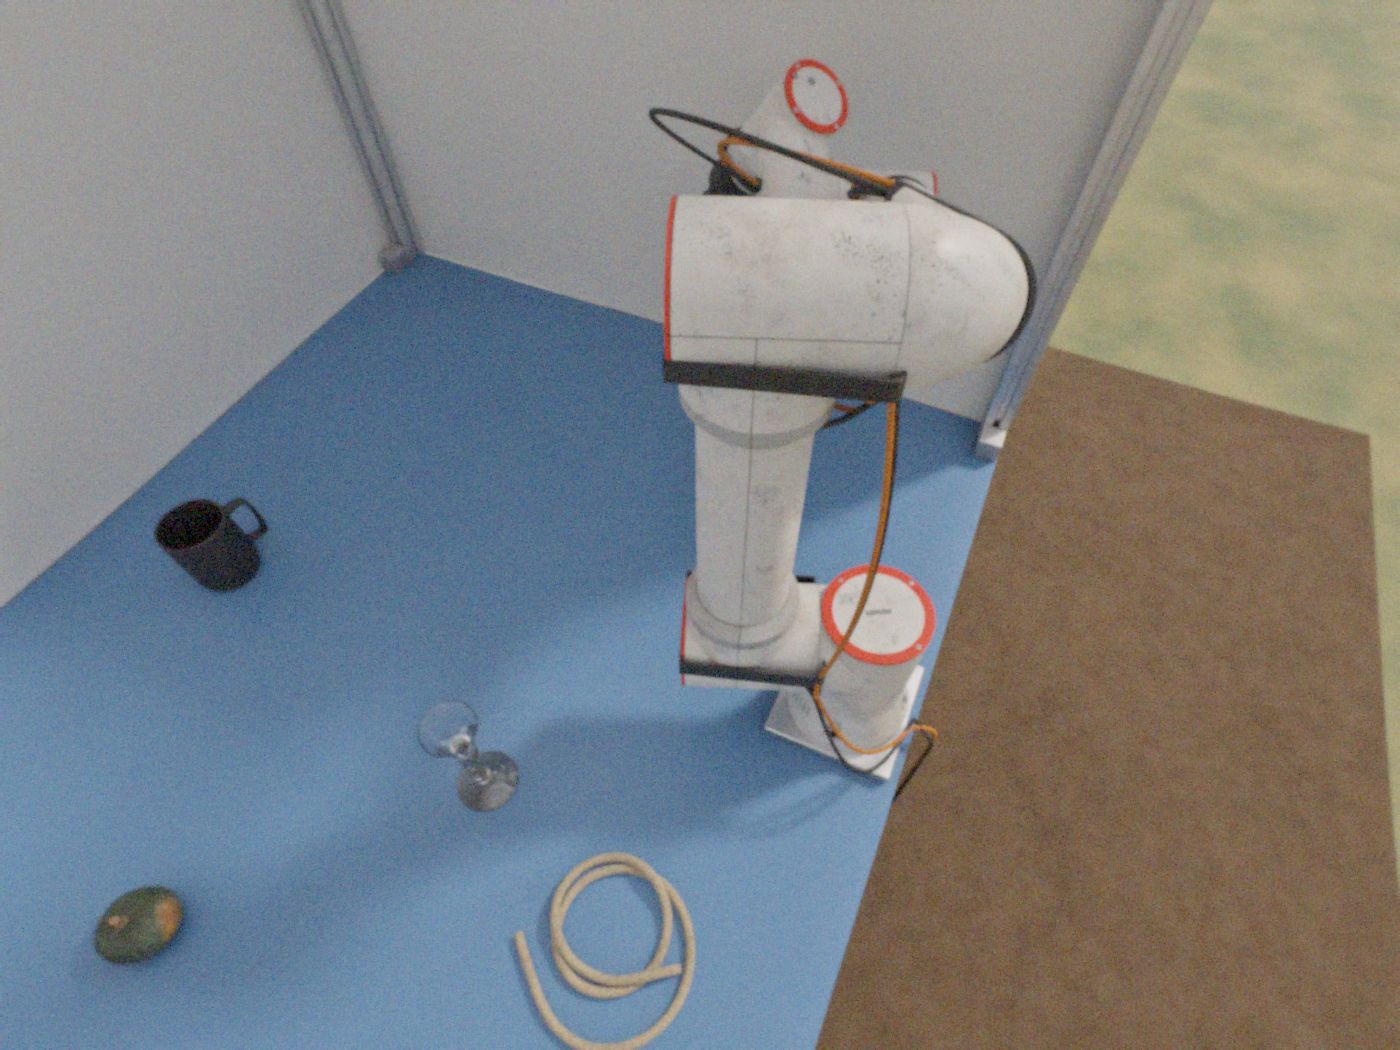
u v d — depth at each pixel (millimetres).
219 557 999
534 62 1085
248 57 1089
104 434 1080
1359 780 1735
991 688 1852
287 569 1076
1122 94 806
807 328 446
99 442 1077
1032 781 1725
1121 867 1622
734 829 883
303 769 916
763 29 927
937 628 1033
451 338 1351
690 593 762
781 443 523
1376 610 1986
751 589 683
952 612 1970
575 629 1027
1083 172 903
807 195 788
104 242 998
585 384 1288
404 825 880
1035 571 2043
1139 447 2298
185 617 1031
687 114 542
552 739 941
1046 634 1937
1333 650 1919
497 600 1051
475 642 1014
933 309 439
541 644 1014
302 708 959
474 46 1105
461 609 1042
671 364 467
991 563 2056
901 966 1513
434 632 1022
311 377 1293
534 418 1243
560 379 1294
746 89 991
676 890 845
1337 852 1646
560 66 1073
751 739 944
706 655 779
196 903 832
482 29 1080
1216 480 2228
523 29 1054
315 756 925
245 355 1244
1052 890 1595
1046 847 1644
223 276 1163
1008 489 2201
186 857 858
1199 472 2245
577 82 1081
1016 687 1854
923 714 1813
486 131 1211
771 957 808
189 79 1028
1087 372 2479
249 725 946
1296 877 1616
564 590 1061
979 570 2043
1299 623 1961
